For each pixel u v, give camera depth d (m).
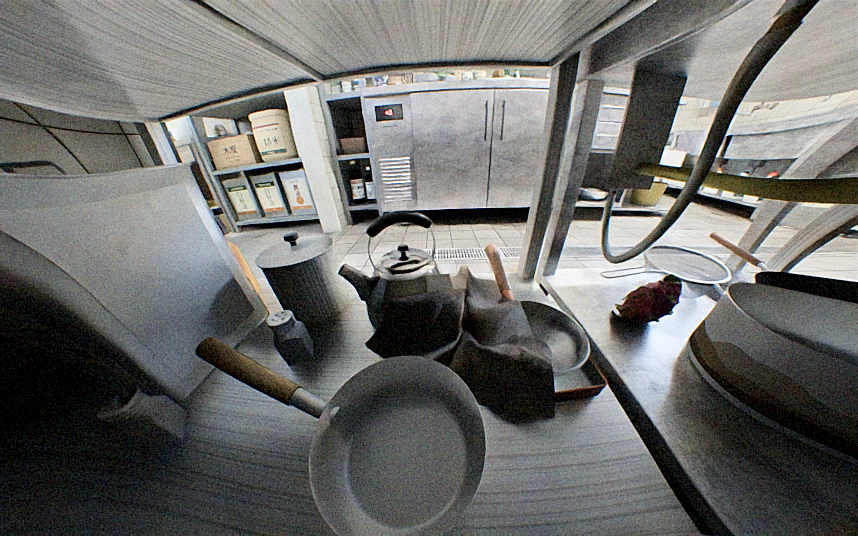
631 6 0.161
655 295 0.340
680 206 0.214
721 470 0.173
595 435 0.231
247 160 1.411
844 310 0.219
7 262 0.145
